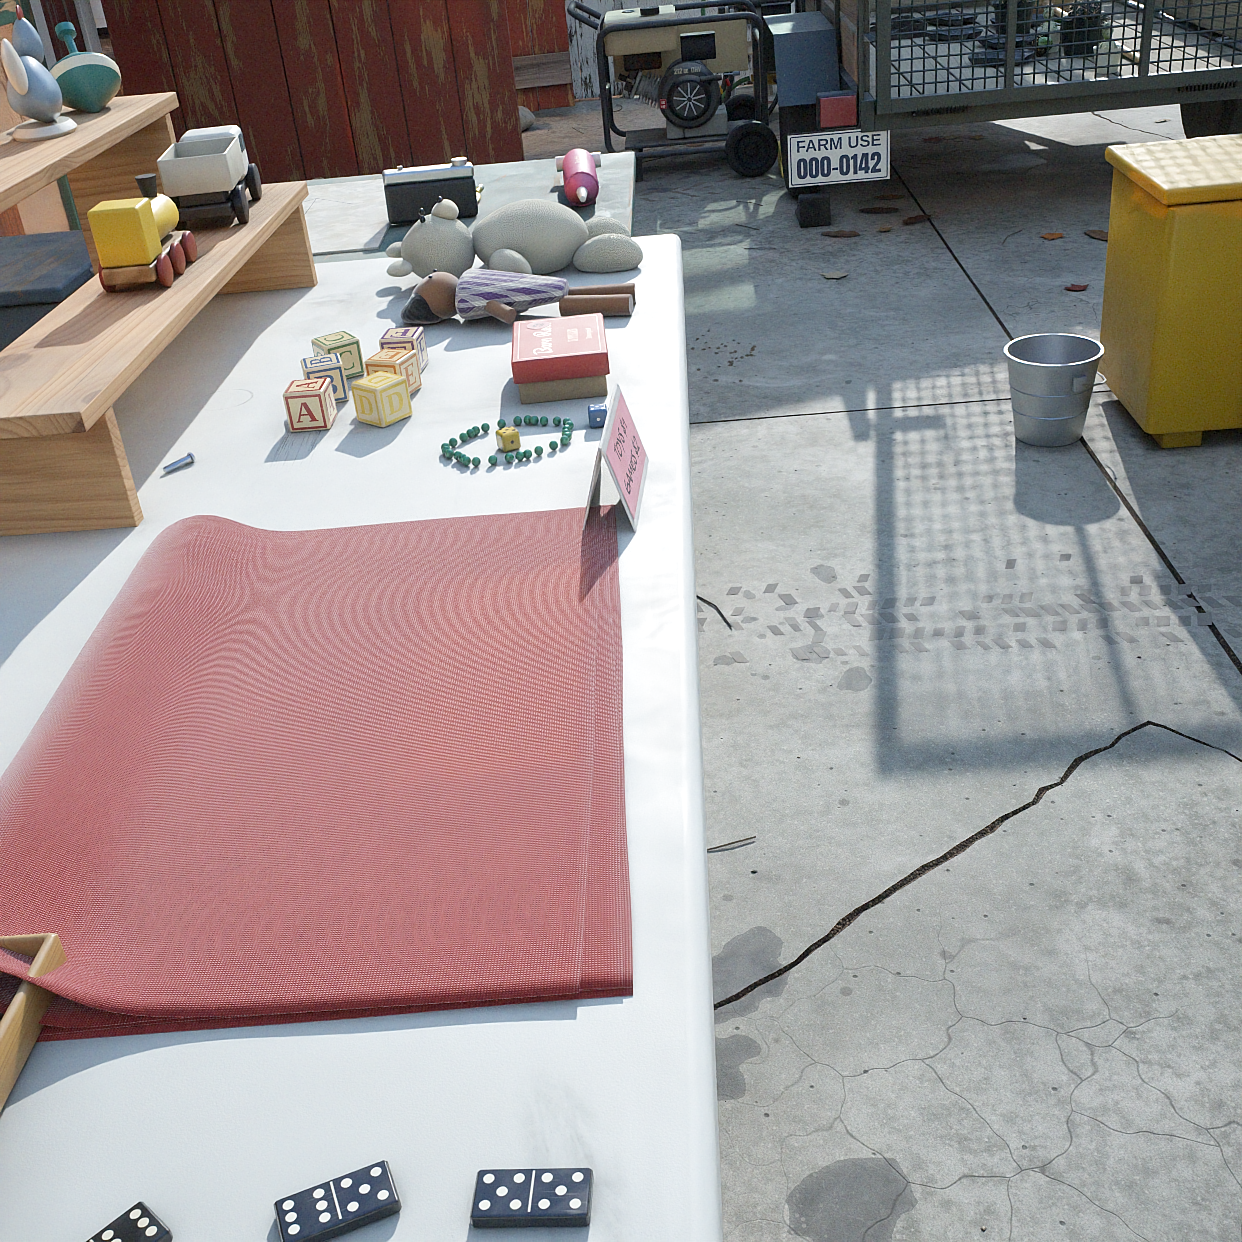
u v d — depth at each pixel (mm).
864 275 4125
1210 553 2495
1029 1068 1536
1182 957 1659
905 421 3143
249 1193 588
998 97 4069
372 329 1623
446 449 1265
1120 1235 1352
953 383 3316
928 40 5015
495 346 1529
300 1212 569
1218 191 2615
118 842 796
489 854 760
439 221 1712
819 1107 1516
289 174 4419
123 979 695
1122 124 5555
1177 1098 1485
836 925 1759
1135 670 2194
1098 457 2886
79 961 708
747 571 2593
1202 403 2822
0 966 674
